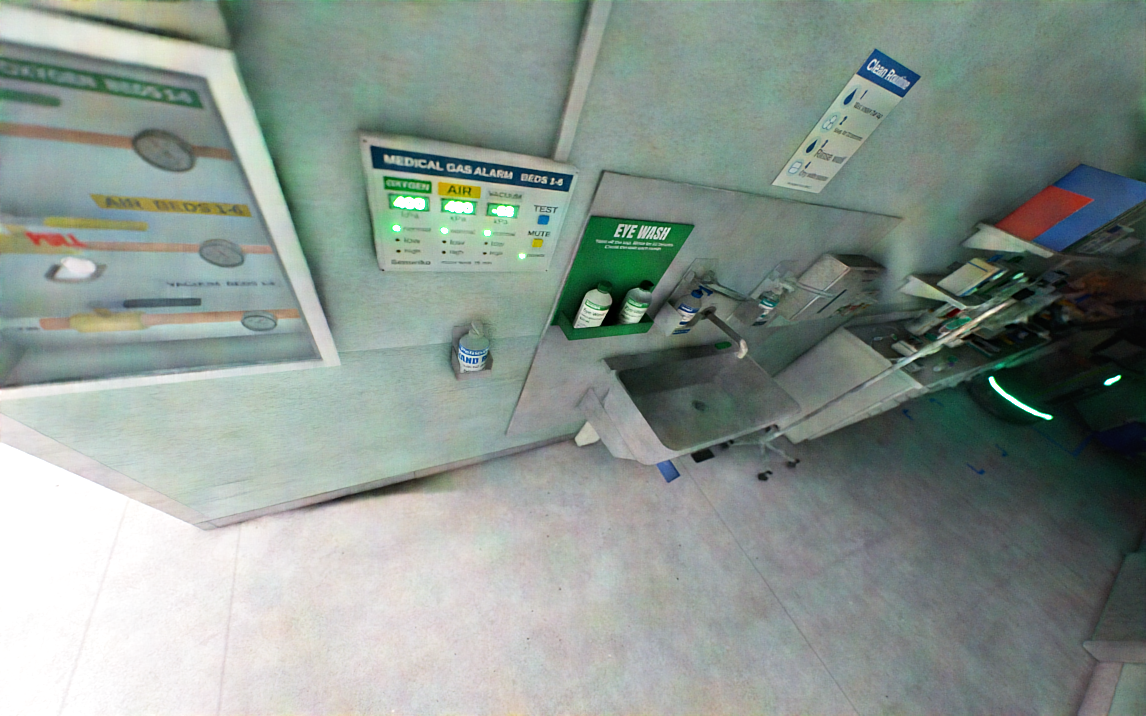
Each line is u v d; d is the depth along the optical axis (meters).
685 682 1.356
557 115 0.573
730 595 1.632
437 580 1.384
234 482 1.118
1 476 1.269
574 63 0.519
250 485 1.168
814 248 1.213
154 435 0.828
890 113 0.837
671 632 1.464
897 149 0.956
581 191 0.706
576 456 1.952
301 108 0.454
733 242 1.014
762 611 1.618
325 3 0.390
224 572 1.240
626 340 1.266
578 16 0.479
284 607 1.216
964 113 0.934
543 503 1.714
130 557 1.206
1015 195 1.486
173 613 1.139
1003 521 2.475
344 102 0.464
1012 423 3.548
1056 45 0.852
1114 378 3.023
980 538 2.301
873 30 0.650
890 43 0.685
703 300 1.230
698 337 1.474
